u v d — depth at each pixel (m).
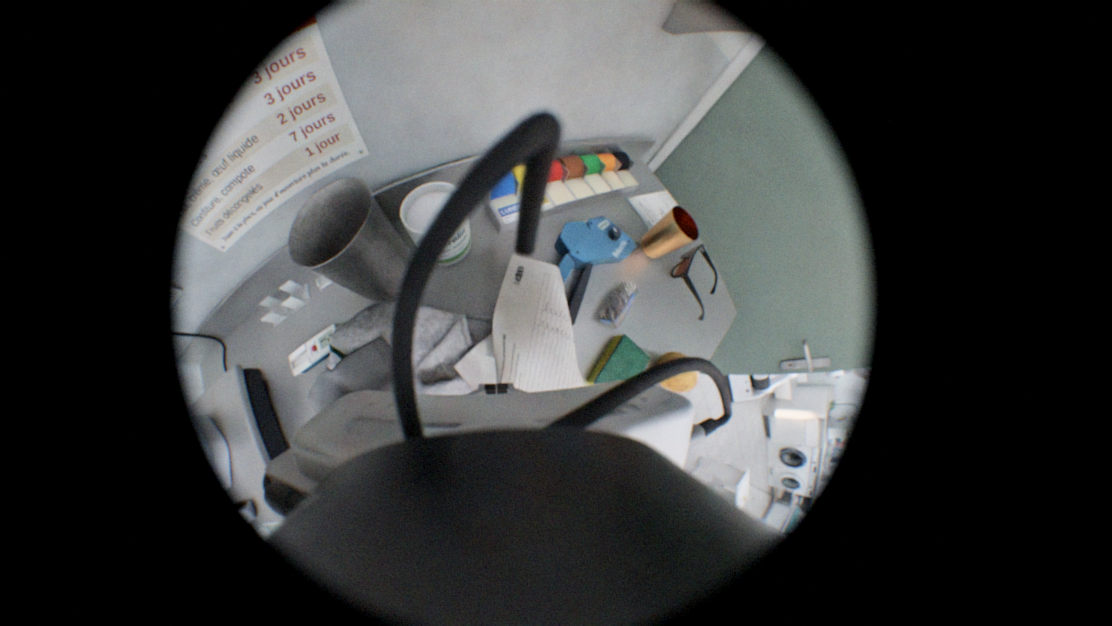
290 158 0.119
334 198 0.180
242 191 0.092
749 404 1.428
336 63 0.073
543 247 0.355
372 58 0.091
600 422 0.061
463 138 0.254
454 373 0.263
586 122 0.319
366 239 0.171
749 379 1.133
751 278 0.477
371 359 0.226
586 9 0.102
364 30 0.060
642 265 0.389
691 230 0.316
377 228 0.184
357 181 0.170
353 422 0.067
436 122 0.207
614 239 0.339
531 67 0.179
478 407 0.096
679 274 0.363
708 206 0.529
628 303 0.318
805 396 1.012
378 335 0.234
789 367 0.379
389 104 0.150
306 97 0.081
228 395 0.112
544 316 0.254
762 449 1.322
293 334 0.232
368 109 0.140
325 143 0.138
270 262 0.186
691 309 0.389
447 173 0.287
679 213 0.320
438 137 0.231
